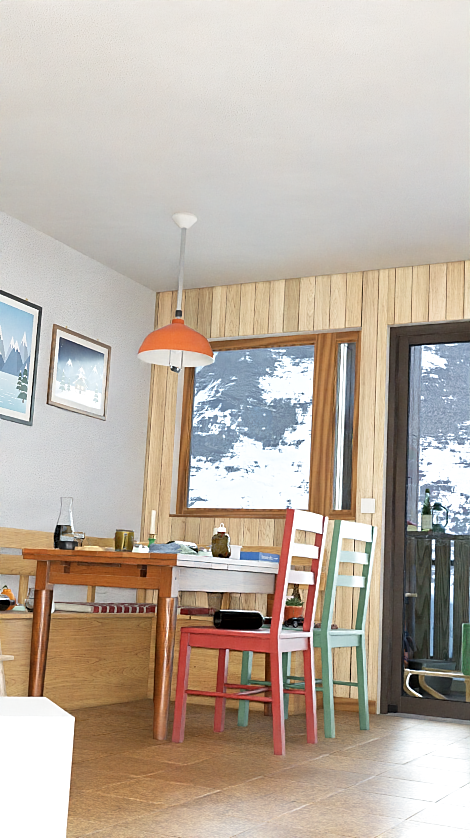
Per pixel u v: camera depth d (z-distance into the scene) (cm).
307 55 347.8
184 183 465.0
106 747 385.6
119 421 602.2
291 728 463.1
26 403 524.5
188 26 333.6
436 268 558.3
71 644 488.6
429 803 314.5
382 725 490.1
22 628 456.7
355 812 296.0
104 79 372.0
